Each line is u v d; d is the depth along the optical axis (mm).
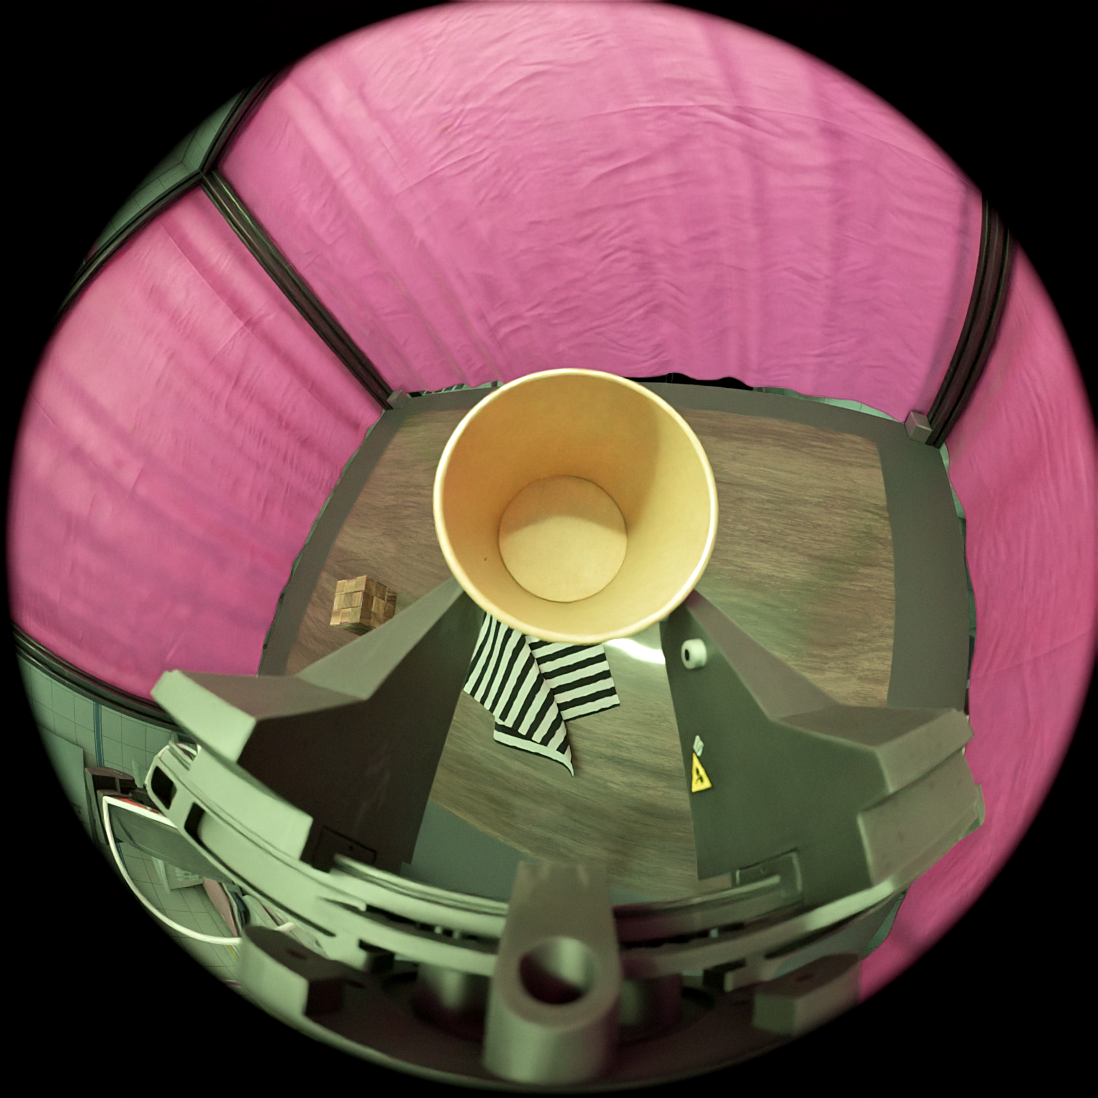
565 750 335
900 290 206
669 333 496
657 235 337
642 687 367
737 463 450
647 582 91
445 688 72
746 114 109
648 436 88
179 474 392
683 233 311
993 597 180
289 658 573
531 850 308
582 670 397
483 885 293
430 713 66
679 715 75
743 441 462
